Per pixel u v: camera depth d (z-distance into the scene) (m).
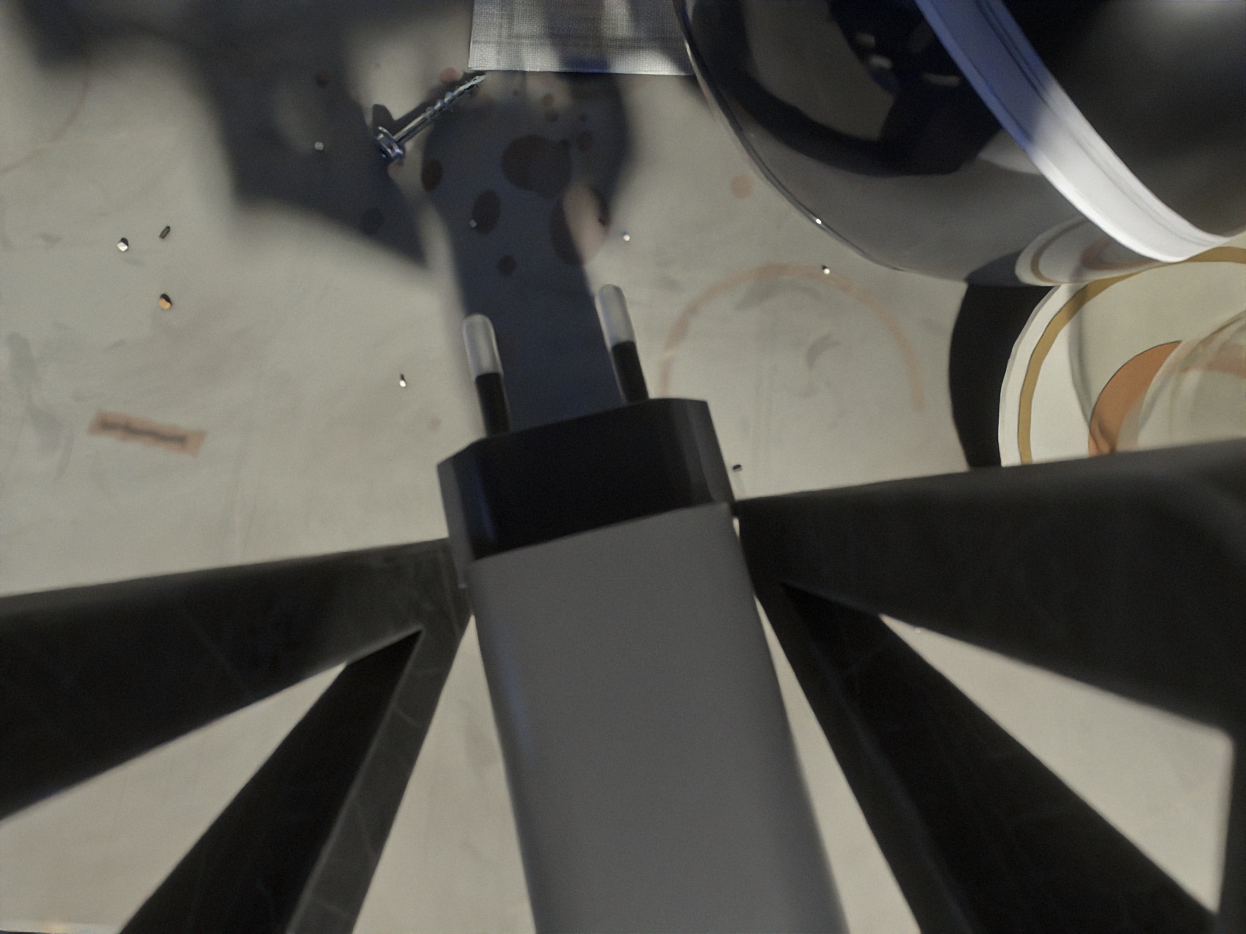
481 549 0.089
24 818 0.145
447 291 0.174
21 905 0.141
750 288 0.175
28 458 0.162
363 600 0.071
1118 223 0.103
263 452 0.164
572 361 0.170
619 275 0.176
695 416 0.095
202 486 0.162
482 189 0.181
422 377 0.169
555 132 0.185
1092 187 0.097
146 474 0.162
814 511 0.068
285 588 0.058
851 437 0.167
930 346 0.172
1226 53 0.082
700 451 0.093
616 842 0.068
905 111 0.098
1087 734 0.152
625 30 0.191
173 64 0.188
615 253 0.177
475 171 0.182
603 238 0.178
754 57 0.109
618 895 0.066
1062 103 0.089
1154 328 0.168
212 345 0.170
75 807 0.145
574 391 0.168
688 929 0.066
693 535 0.075
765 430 0.167
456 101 0.184
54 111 0.184
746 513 0.095
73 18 0.191
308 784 0.067
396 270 0.175
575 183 0.182
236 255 0.175
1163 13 0.080
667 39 0.190
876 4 0.091
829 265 0.177
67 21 0.191
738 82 0.116
